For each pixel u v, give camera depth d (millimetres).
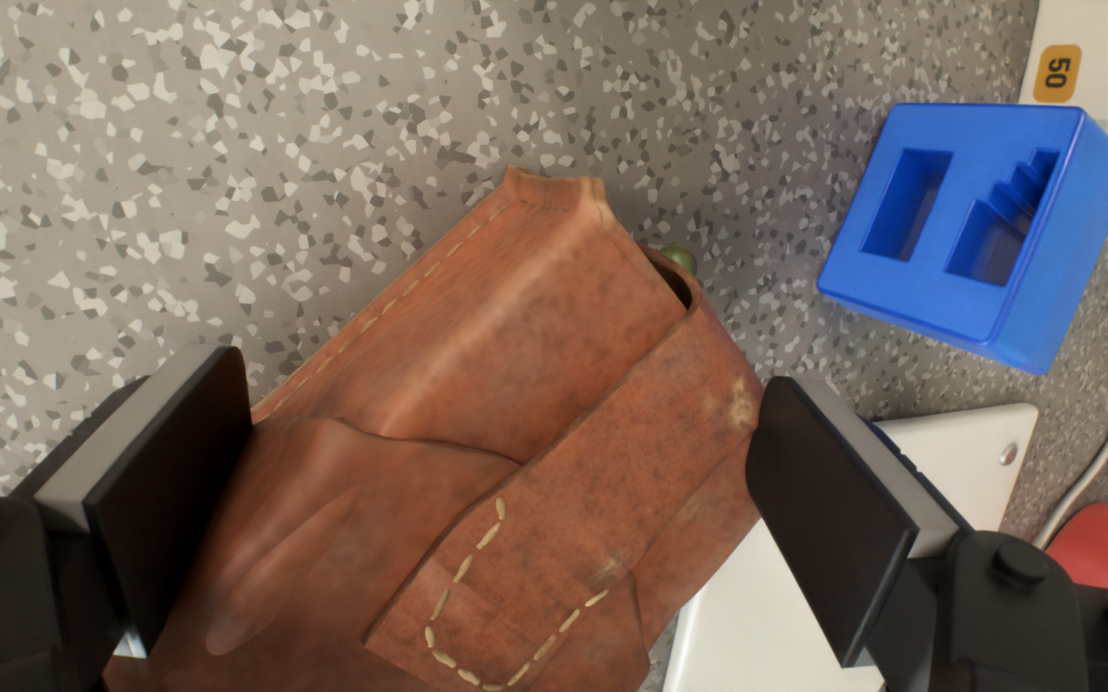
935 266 129
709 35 129
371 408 80
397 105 111
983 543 58
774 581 176
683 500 96
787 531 87
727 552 107
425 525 79
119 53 92
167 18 93
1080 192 113
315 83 104
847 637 70
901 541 62
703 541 105
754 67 135
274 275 111
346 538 74
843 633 71
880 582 65
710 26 128
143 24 92
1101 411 247
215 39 97
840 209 156
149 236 101
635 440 89
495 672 86
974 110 130
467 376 79
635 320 88
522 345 82
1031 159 116
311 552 71
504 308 79
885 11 144
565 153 125
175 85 96
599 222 82
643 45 124
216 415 80
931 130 138
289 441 77
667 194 136
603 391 90
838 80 144
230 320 110
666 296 89
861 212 151
